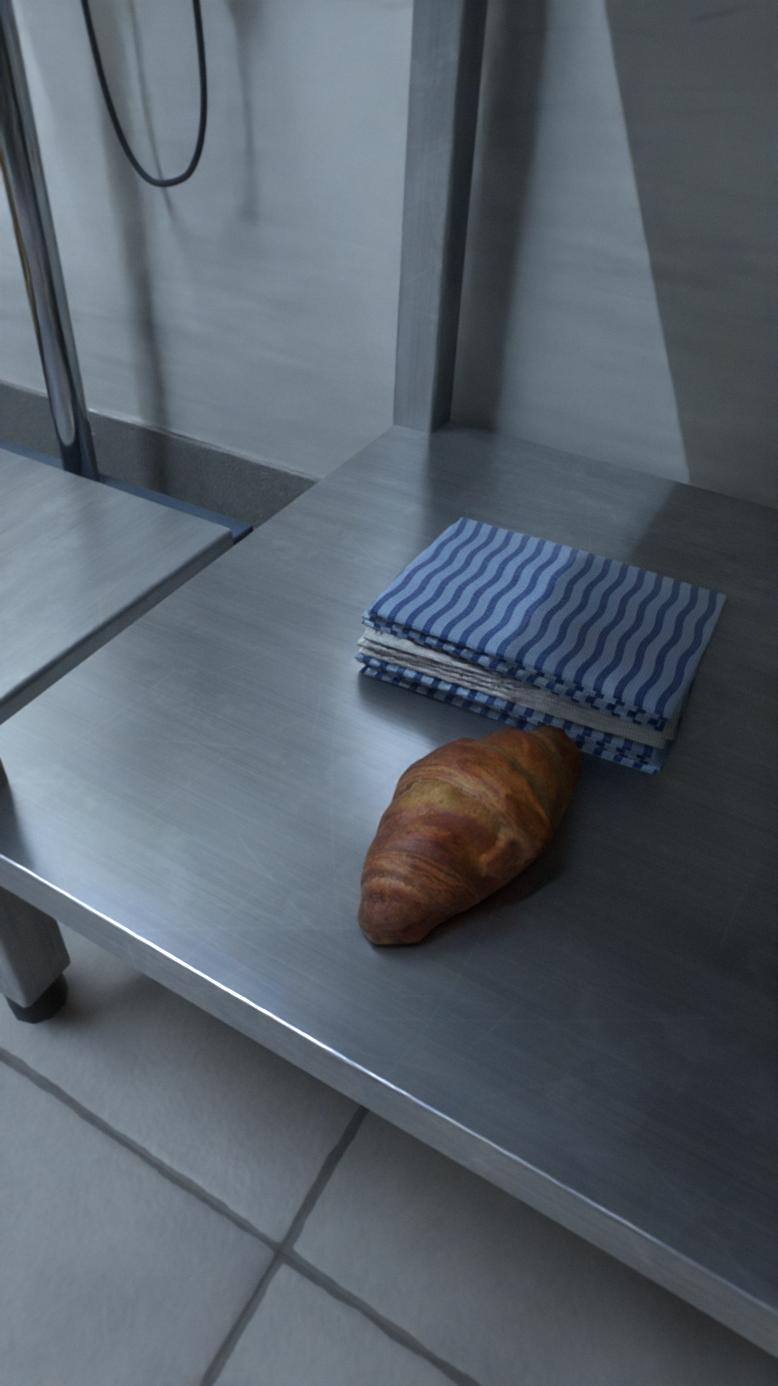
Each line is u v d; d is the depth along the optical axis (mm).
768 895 420
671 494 711
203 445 1002
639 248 669
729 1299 303
